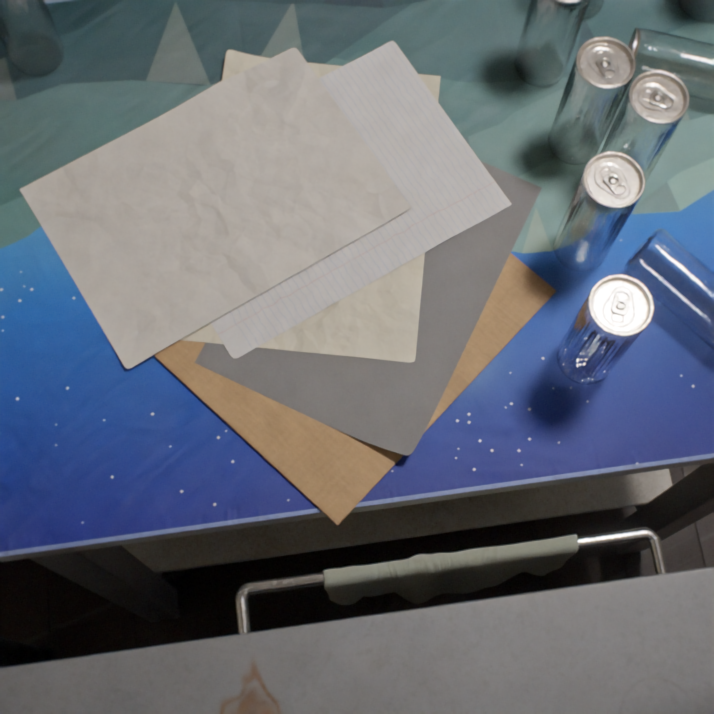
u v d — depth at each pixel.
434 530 1.642
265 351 1.068
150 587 1.536
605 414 1.065
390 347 1.073
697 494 1.440
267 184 1.124
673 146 1.161
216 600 1.830
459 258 1.106
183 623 1.816
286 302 1.084
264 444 1.039
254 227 1.108
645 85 1.014
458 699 0.930
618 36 1.201
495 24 1.200
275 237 1.104
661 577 0.969
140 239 1.104
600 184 0.980
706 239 1.128
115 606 1.821
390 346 1.074
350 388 1.059
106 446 1.037
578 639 0.950
